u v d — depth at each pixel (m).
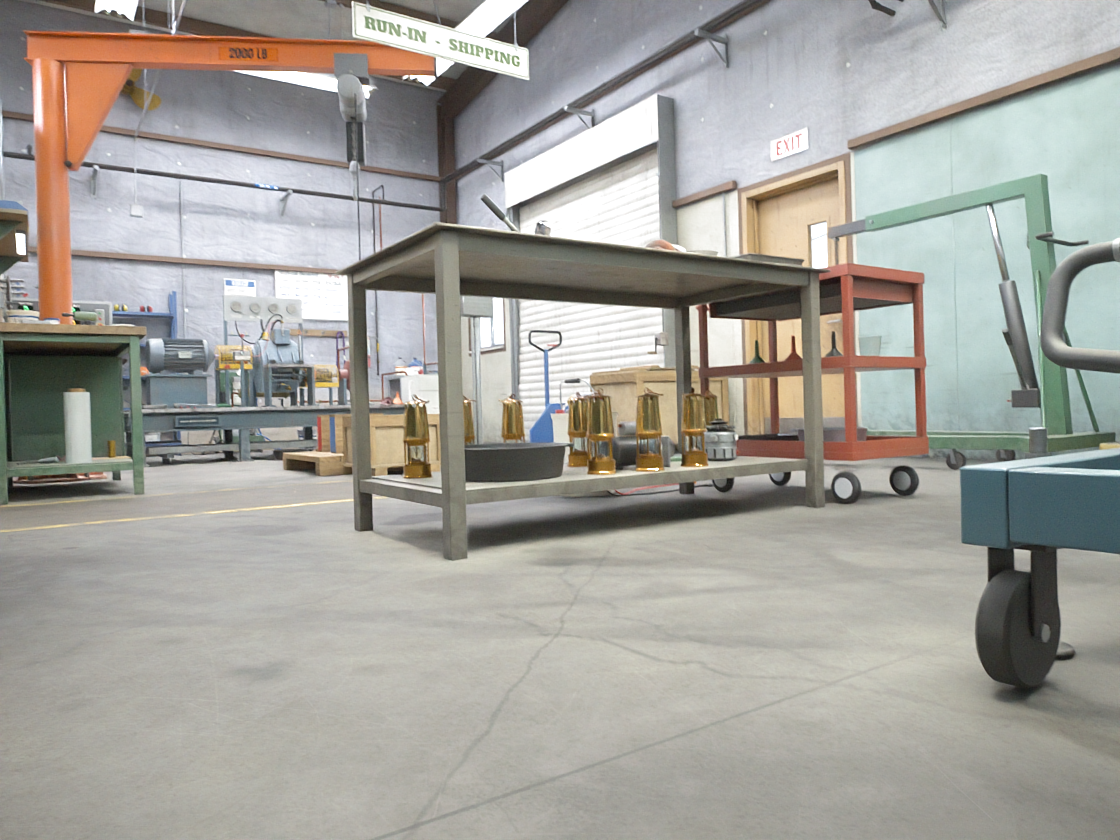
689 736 0.922
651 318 7.460
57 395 4.730
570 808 0.763
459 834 0.721
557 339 8.773
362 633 1.400
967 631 1.303
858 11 5.626
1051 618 1.024
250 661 1.254
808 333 2.905
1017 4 4.718
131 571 2.040
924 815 0.729
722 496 3.357
